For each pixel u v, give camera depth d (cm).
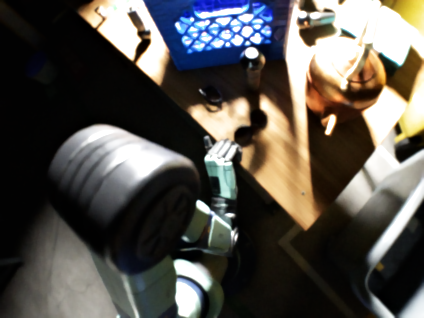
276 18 44.3
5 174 195.4
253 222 131.5
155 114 164.8
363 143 48.7
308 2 62.1
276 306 115.7
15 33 192.5
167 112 162.8
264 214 131.1
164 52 69.4
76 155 15.2
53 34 234.4
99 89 185.6
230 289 120.4
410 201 54.2
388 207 73.2
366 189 118.7
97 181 13.3
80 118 183.0
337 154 49.9
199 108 61.3
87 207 13.1
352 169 48.1
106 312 137.6
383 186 96.4
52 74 201.3
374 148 47.7
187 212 18.2
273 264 122.6
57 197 15.2
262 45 53.3
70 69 204.2
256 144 55.4
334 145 50.5
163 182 14.1
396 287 82.9
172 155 15.3
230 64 62.5
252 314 117.6
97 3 88.3
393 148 119.0
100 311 138.8
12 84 232.3
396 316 68.8
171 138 157.0
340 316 104.2
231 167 47.2
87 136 16.4
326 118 40.4
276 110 56.2
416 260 83.4
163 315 27.2
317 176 50.0
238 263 115.4
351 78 35.6
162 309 25.9
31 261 162.8
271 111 56.4
